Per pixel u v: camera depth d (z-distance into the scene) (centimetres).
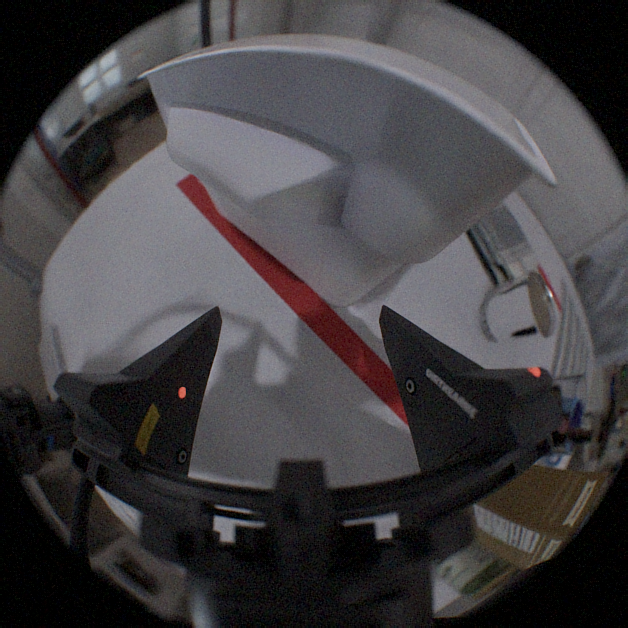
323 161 5.5
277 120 5.4
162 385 5.9
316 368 18.6
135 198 21.3
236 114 5.7
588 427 35.4
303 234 11.8
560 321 24.4
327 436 17.3
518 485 7.6
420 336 8.1
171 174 22.7
